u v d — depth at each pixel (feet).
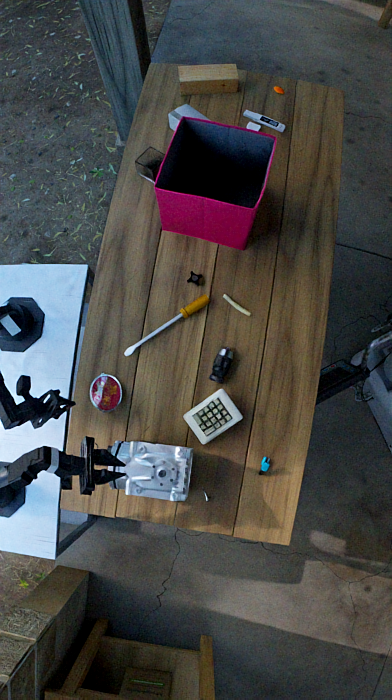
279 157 3.735
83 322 6.163
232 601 7.348
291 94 3.547
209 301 3.984
